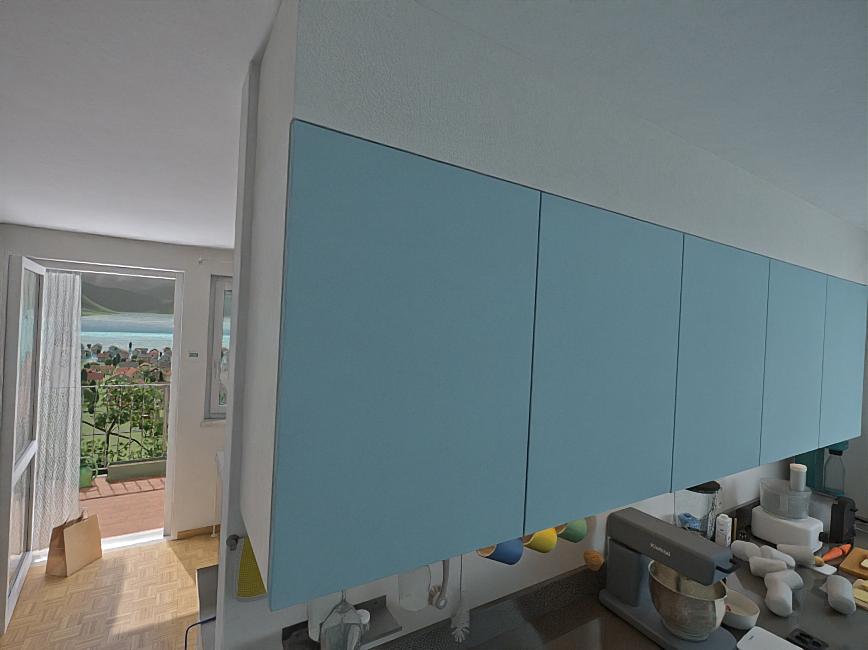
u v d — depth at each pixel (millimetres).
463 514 782
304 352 620
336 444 650
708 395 1243
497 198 803
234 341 919
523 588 1355
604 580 1542
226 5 732
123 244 3185
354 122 651
